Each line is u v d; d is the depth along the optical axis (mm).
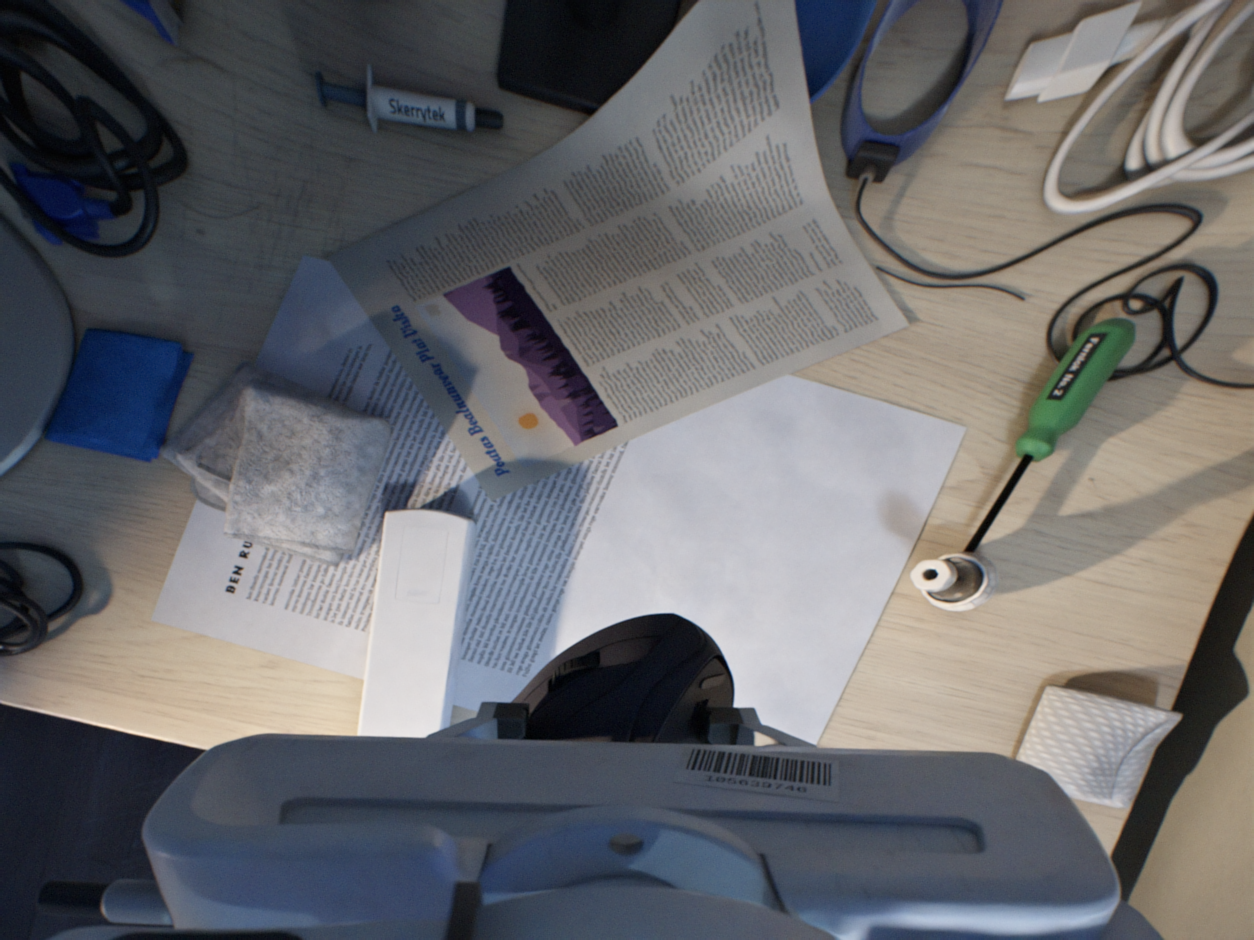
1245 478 491
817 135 478
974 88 474
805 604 512
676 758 202
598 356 498
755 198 480
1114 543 499
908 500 501
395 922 116
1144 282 481
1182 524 496
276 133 491
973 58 460
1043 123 475
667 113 469
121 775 1307
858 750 207
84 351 503
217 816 168
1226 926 449
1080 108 474
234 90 490
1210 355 484
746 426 500
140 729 540
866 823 179
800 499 504
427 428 509
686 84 462
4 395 503
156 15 475
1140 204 477
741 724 241
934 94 475
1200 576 499
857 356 492
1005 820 176
